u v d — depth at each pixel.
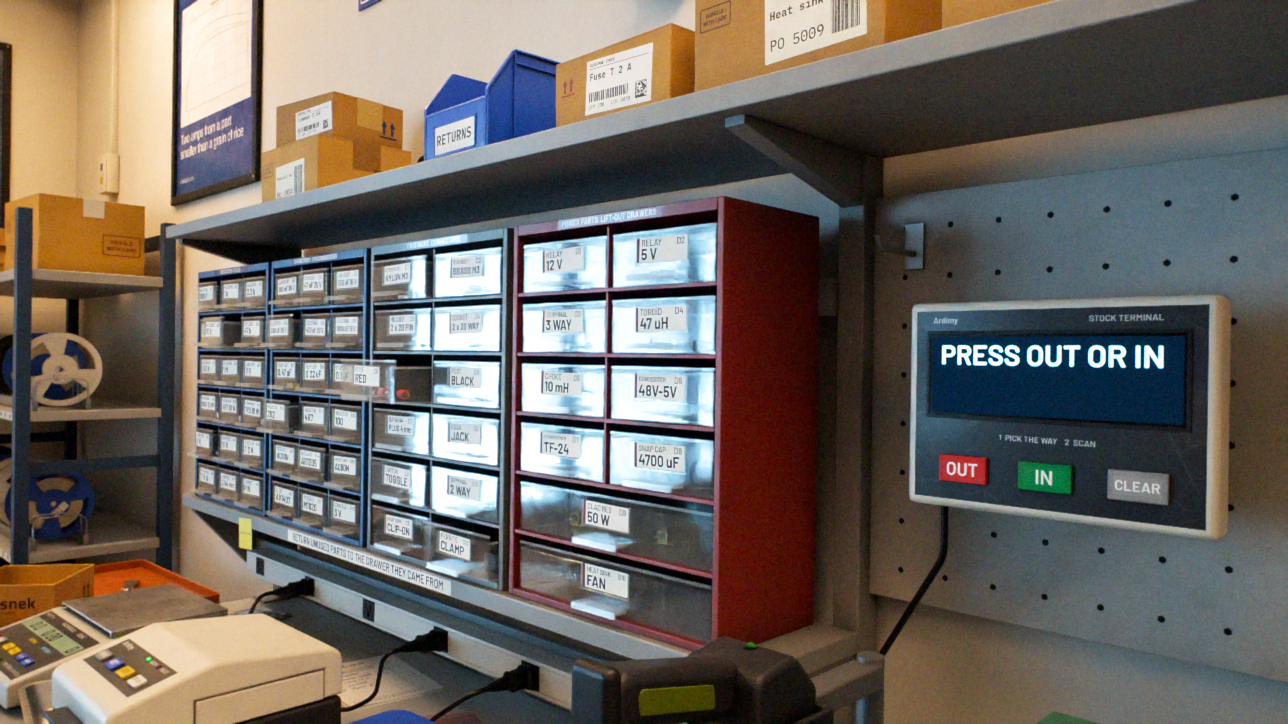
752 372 0.843
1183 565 0.718
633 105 0.895
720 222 0.813
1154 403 0.639
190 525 2.275
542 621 0.965
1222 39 0.573
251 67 2.032
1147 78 0.653
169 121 2.406
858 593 0.899
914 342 0.768
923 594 0.793
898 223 0.894
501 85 1.038
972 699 0.868
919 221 0.878
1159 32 0.563
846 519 0.908
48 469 2.120
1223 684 0.724
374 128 1.432
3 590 1.688
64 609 1.464
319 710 1.040
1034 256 0.801
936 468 0.752
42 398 2.144
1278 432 0.676
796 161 0.822
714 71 0.816
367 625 1.662
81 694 0.945
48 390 2.271
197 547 2.242
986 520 0.829
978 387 0.727
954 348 0.742
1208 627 0.706
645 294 0.946
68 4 2.998
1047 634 0.820
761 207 0.850
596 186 1.099
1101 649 0.788
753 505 0.846
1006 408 0.711
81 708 0.935
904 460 0.887
